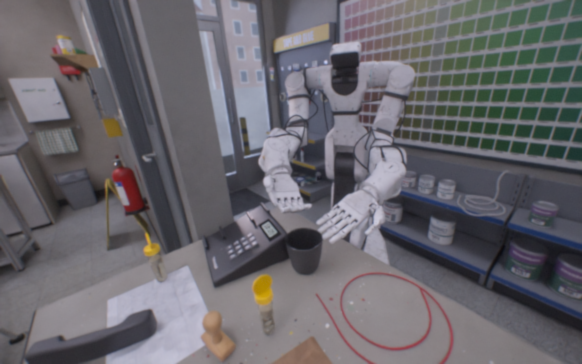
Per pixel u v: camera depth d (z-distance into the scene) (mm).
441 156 1986
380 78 980
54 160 3035
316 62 2444
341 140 1170
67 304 517
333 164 1225
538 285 1414
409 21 1860
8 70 2623
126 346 417
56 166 3061
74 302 521
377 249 1440
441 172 1927
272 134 763
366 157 1227
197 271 589
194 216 689
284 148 716
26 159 2581
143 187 1923
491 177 1678
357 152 1149
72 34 2860
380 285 516
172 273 587
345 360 381
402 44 1946
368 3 2064
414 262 1842
